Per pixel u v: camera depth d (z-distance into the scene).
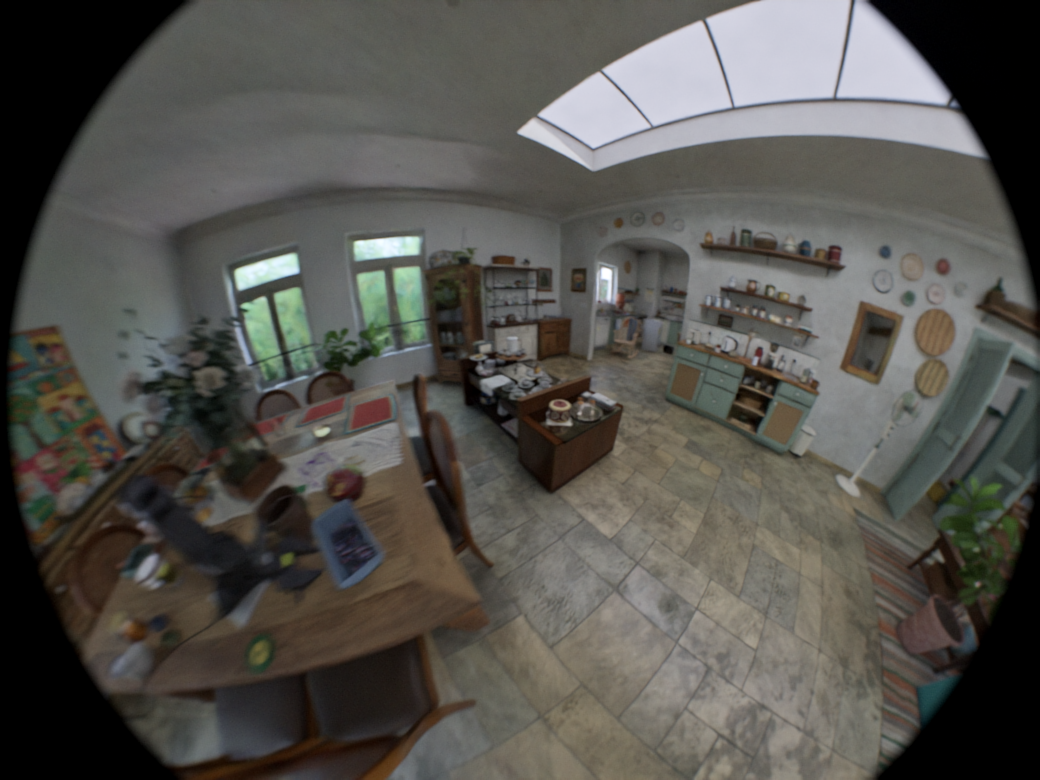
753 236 1.379
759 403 1.735
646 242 4.652
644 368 4.054
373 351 2.358
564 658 0.549
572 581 0.920
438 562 0.429
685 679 0.328
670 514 1.232
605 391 3.085
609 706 0.315
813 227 0.741
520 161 1.702
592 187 2.252
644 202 2.294
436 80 0.495
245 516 0.344
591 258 3.544
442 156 1.443
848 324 0.755
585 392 1.883
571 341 4.669
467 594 0.363
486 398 2.440
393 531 0.489
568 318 4.418
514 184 2.293
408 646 0.359
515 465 1.794
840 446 0.968
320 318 2.110
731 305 1.954
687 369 2.389
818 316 1.049
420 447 1.298
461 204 2.608
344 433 0.878
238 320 0.355
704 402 2.277
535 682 0.452
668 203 2.046
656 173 1.555
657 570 0.894
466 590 0.371
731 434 1.971
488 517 1.327
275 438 0.771
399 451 0.806
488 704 0.353
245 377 0.406
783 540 0.736
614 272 5.518
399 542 0.461
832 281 0.789
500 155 1.563
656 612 0.677
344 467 0.562
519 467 1.773
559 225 3.780
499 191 2.501
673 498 1.353
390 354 2.956
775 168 0.621
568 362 4.289
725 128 0.590
